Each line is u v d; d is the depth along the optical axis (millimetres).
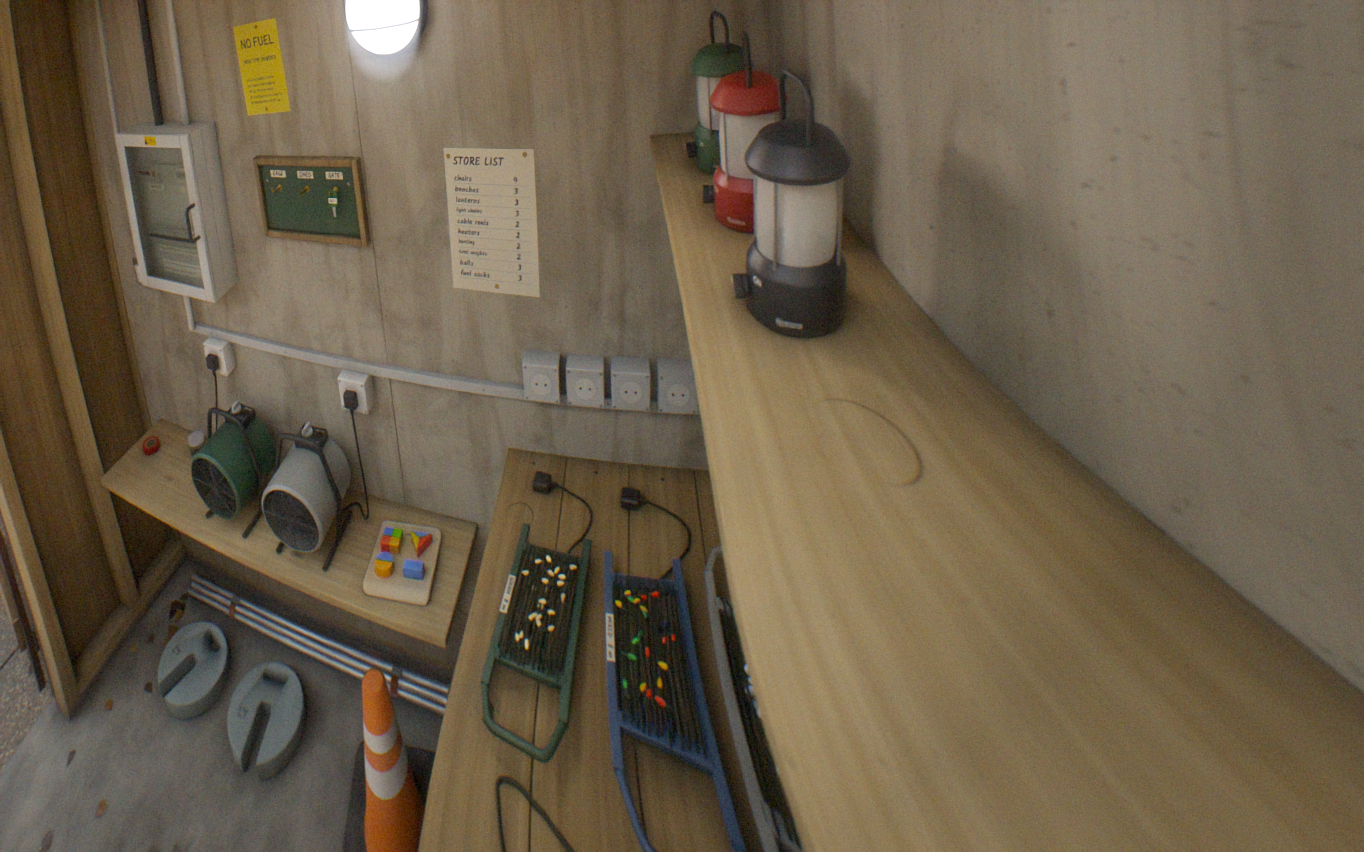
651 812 571
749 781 561
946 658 231
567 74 1066
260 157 1431
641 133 1008
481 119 1159
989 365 344
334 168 1327
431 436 1293
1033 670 230
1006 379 332
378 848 1024
